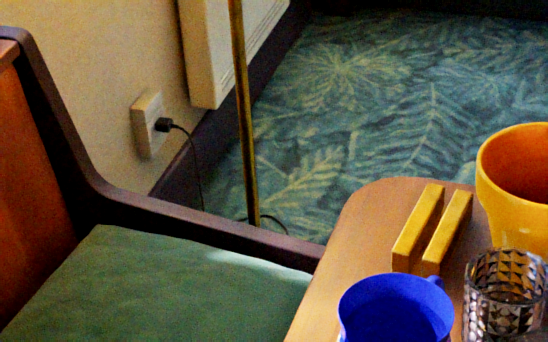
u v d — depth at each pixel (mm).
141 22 1997
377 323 879
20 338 1230
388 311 871
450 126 2551
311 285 1011
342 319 820
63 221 1442
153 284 1276
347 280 1014
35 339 1221
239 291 1269
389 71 2795
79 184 1461
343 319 823
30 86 1378
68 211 1468
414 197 1120
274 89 2752
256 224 1798
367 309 861
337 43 2945
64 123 1412
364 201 1119
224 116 2490
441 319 830
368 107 2648
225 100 2480
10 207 1335
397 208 1105
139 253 1340
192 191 2355
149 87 2078
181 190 2288
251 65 2630
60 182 1471
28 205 1359
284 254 1409
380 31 2990
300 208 2310
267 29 2483
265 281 1296
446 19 3028
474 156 2438
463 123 2559
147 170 2130
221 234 1426
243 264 1320
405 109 2629
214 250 1358
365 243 1060
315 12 3117
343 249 1054
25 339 1226
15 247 1329
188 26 2118
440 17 3040
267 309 1259
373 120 2595
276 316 1258
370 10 3106
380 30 2995
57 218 1424
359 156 2467
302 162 2460
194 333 1200
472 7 3028
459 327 951
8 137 1313
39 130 1422
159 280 1283
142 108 1992
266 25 2471
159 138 2076
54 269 1426
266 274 1312
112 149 1956
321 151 2494
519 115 2574
